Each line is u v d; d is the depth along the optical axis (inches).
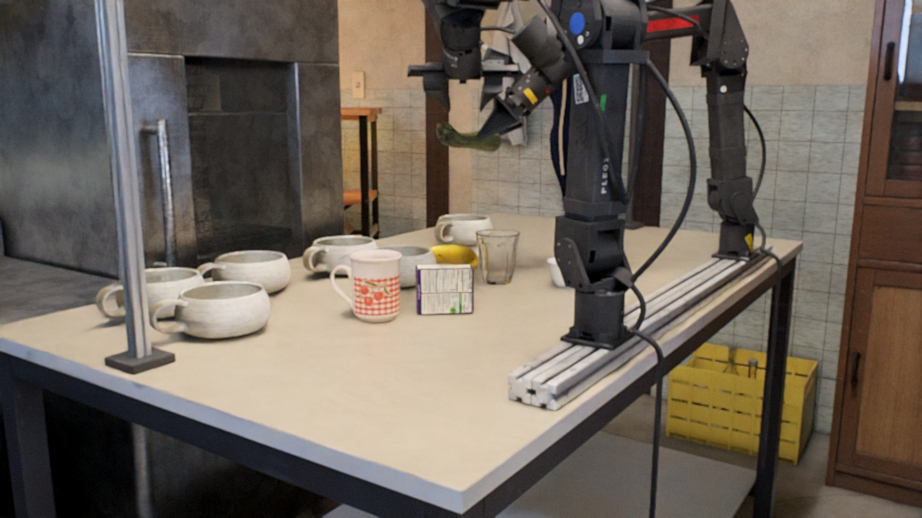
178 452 63.23
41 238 64.55
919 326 84.22
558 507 69.41
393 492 27.99
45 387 41.23
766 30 102.24
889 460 87.86
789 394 96.03
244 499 69.84
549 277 56.34
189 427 34.44
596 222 36.10
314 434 29.95
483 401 33.23
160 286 44.39
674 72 109.84
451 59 45.25
